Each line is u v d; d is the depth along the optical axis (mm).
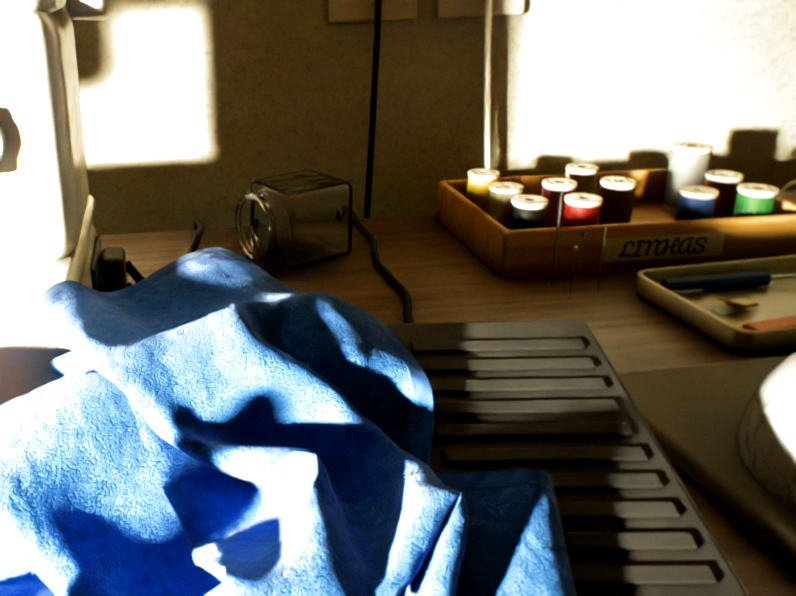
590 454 281
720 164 782
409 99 733
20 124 363
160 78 706
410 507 238
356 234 669
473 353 331
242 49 704
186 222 753
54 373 367
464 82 732
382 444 276
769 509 306
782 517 302
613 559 248
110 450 280
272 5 694
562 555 238
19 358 363
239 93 717
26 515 262
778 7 735
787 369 331
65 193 381
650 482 270
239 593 215
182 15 690
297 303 324
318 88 722
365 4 692
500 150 757
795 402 313
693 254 565
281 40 705
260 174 744
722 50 744
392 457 271
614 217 616
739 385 394
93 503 275
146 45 696
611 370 318
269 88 718
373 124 710
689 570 242
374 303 532
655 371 410
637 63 740
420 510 233
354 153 745
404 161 752
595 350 329
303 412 287
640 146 768
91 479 276
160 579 273
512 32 721
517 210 576
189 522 268
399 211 769
